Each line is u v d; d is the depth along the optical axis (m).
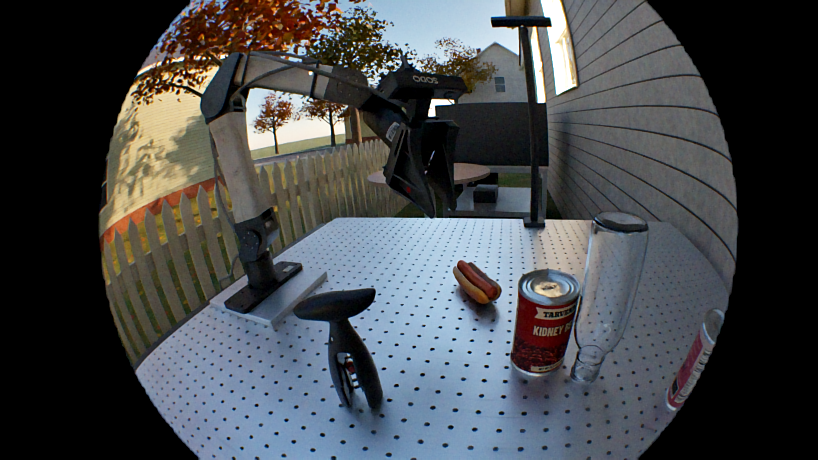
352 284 0.582
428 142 0.422
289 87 0.423
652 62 0.715
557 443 0.212
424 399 0.306
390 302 0.513
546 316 0.287
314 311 0.250
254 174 0.490
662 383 0.222
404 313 0.479
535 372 0.314
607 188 1.648
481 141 2.926
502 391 0.303
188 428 0.190
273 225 0.527
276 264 0.633
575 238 0.696
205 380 0.301
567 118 2.789
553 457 0.195
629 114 1.137
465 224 0.865
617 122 1.338
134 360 0.615
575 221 0.811
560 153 3.434
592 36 1.399
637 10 0.596
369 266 0.655
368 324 0.455
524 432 0.244
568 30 1.910
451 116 2.936
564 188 3.267
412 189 0.422
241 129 0.456
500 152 2.900
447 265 0.631
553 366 0.310
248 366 0.349
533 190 0.785
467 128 2.927
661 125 0.804
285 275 0.579
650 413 0.187
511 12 4.765
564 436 0.218
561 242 0.683
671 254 0.528
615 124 1.377
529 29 4.944
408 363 0.367
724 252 0.386
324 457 0.221
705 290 0.352
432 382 0.331
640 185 1.110
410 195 0.429
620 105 1.241
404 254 0.702
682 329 0.295
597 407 0.240
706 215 0.525
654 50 0.647
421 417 0.280
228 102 0.409
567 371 0.310
